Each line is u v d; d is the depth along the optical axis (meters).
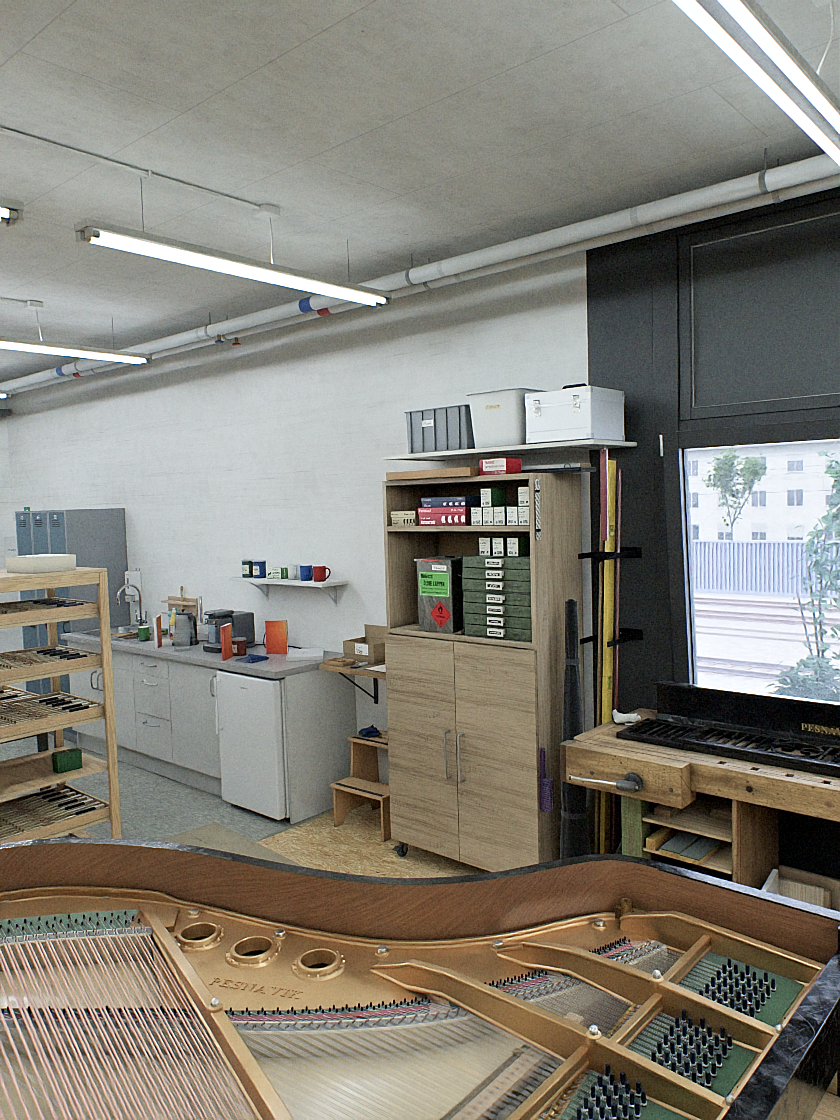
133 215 3.467
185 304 5.003
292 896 1.782
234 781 5.015
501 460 3.743
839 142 2.373
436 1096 1.253
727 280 3.537
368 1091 1.331
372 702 5.073
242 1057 1.275
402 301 4.694
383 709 5.015
